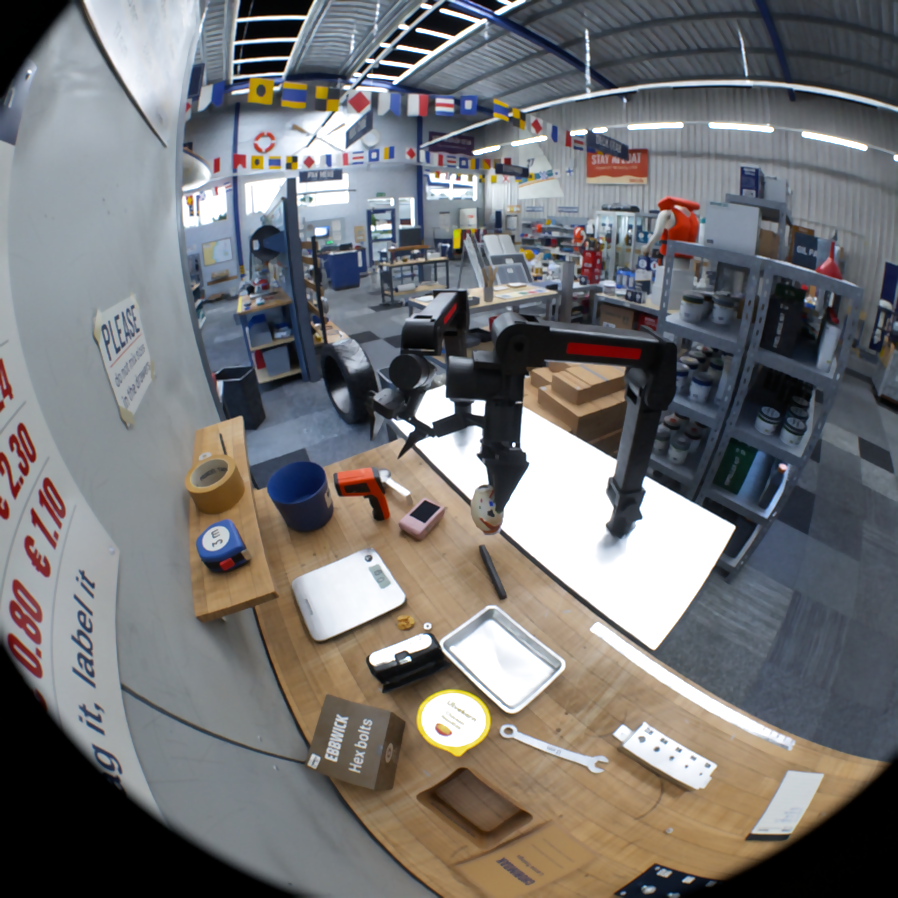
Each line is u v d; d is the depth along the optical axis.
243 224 8.518
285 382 3.380
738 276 7.232
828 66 2.479
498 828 0.148
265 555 0.367
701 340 1.240
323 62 6.160
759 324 1.025
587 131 5.004
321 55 5.731
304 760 0.209
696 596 1.258
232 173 7.647
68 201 0.125
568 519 0.738
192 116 5.849
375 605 0.514
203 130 6.345
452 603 0.549
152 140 0.367
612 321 3.168
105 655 0.060
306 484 0.772
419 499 0.805
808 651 0.749
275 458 2.220
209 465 0.461
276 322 3.577
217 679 0.197
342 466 0.902
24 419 0.071
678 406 1.395
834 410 2.694
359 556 0.615
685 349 2.933
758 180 1.476
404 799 0.195
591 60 6.255
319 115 8.623
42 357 0.107
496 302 2.676
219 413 0.965
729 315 1.315
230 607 0.278
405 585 0.579
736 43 3.533
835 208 4.575
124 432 0.258
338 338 3.581
